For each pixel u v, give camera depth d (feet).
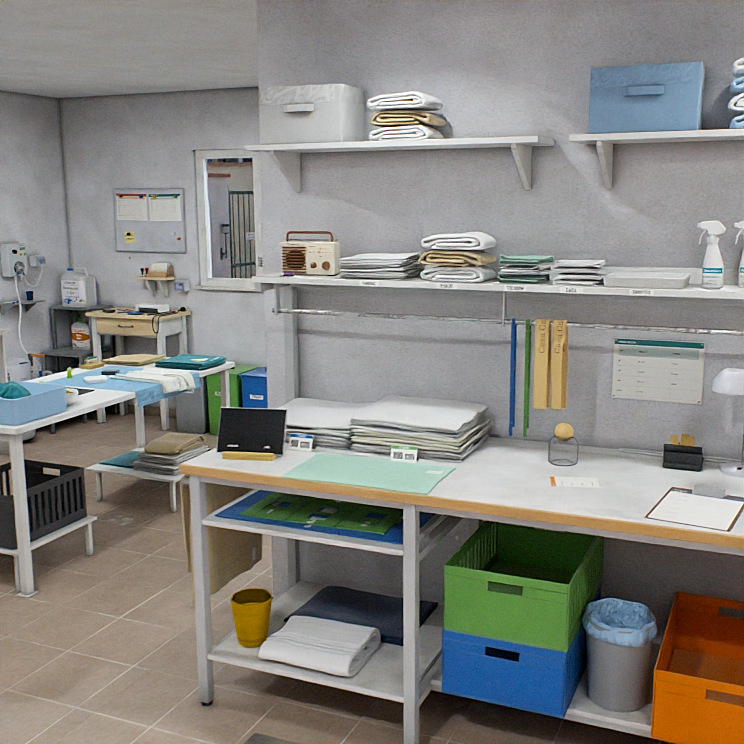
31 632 12.882
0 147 23.282
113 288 25.379
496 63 10.773
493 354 11.391
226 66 19.085
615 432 10.954
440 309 11.567
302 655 10.400
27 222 24.271
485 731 10.425
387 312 11.862
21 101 23.811
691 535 8.263
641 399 10.757
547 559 11.320
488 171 11.027
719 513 8.662
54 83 21.772
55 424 24.695
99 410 24.746
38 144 24.442
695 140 9.889
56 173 25.108
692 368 10.470
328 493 9.838
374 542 9.821
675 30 9.956
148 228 24.545
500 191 11.010
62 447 22.414
